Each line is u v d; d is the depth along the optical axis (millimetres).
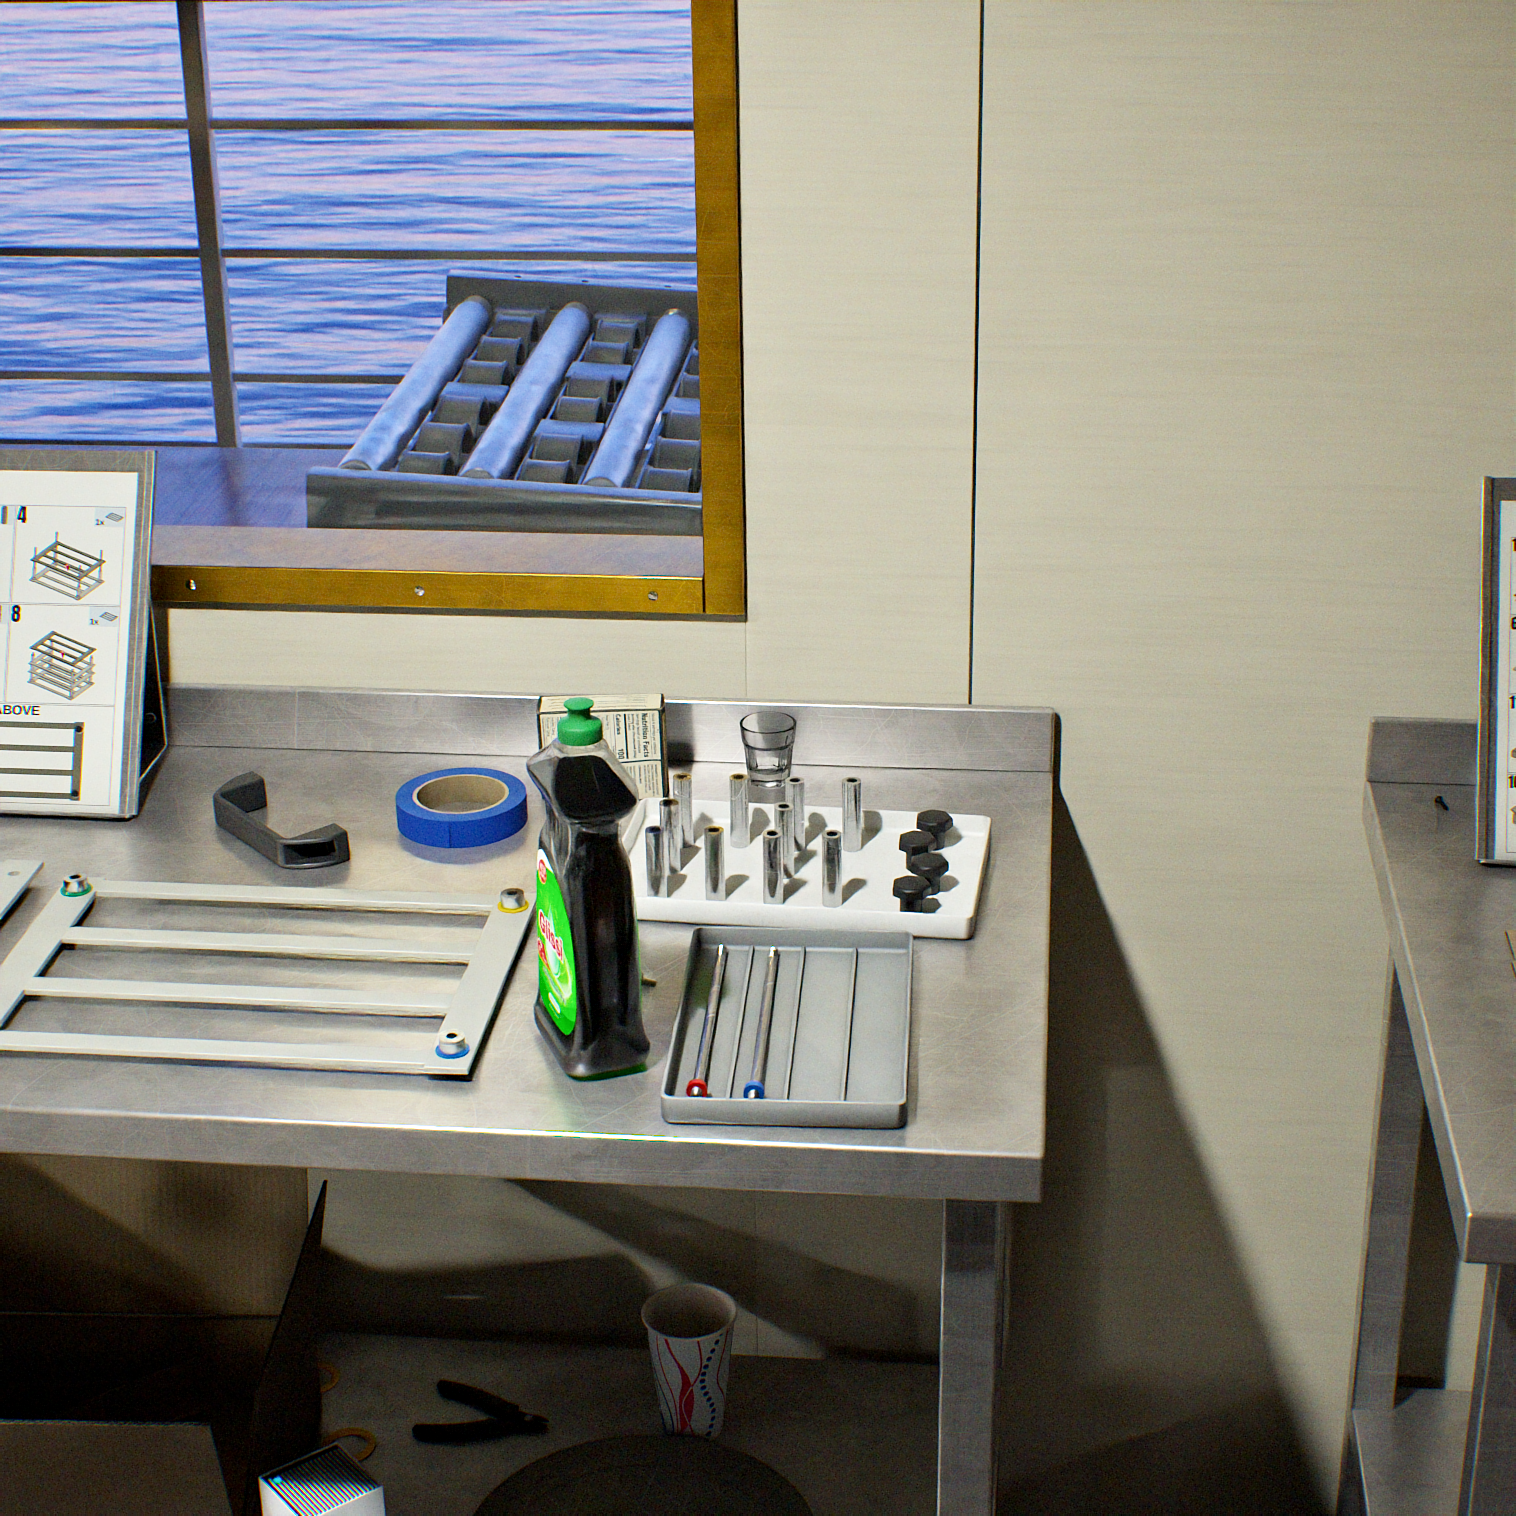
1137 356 2278
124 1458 2211
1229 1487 2731
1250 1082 2543
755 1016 2012
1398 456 2288
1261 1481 2724
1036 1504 2764
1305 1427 2692
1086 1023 2536
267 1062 1967
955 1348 1945
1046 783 2399
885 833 2300
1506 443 2274
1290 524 2322
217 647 2475
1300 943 2480
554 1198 2676
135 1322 2591
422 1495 2490
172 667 2488
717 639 2420
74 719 2365
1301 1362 2661
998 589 2374
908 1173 1855
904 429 2325
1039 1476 2749
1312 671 2373
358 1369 2667
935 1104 1901
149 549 2367
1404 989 2098
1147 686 2395
